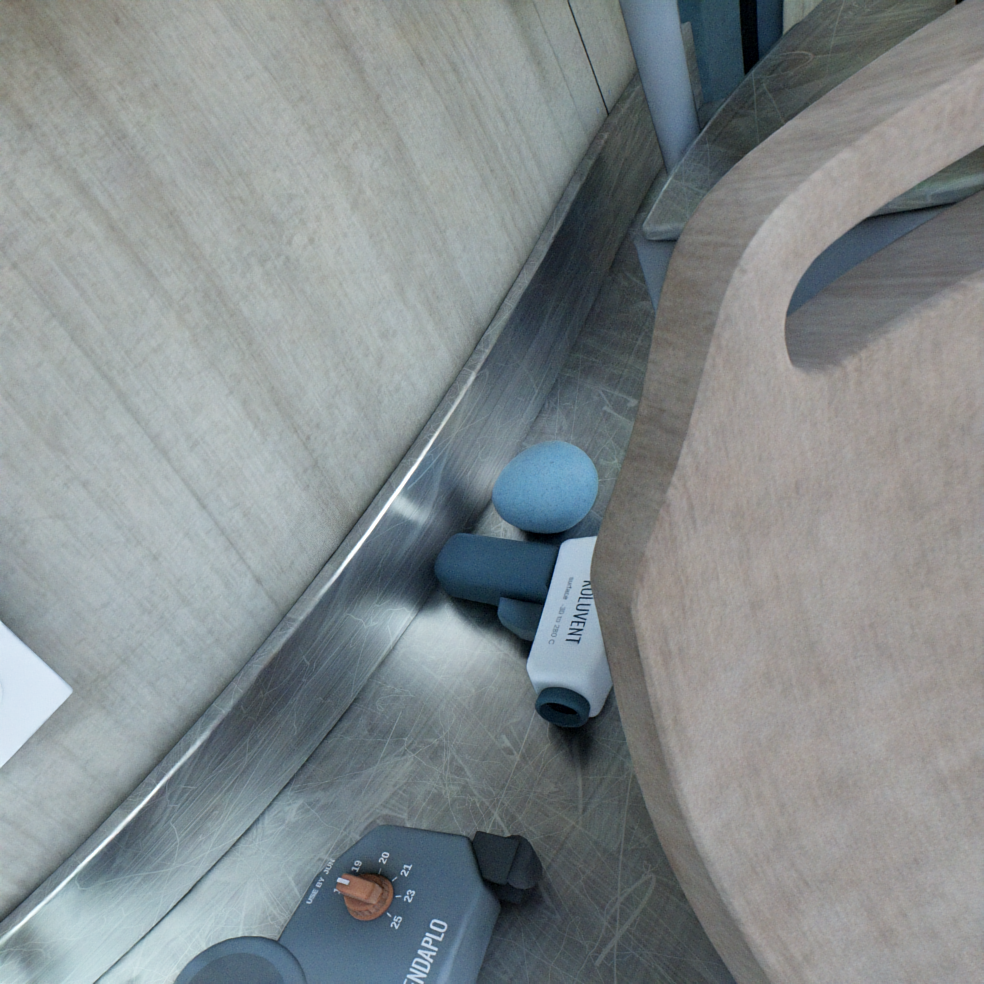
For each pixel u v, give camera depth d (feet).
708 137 1.442
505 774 1.156
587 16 1.800
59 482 1.229
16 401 1.181
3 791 1.262
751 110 1.420
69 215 1.178
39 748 1.279
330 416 1.457
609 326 1.718
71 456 1.232
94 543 1.270
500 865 0.925
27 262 1.160
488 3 1.586
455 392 1.566
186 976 1.108
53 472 1.222
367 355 1.483
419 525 1.536
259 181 1.321
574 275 1.749
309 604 1.431
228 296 1.320
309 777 1.457
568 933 0.904
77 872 1.284
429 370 1.576
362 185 1.431
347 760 1.427
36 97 1.129
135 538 1.302
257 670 1.395
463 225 1.586
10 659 1.041
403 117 1.469
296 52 1.327
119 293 1.231
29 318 1.173
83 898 1.298
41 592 1.241
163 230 1.250
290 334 1.389
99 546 1.274
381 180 1.453
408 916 0.954
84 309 1.209
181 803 1.358
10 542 1.207
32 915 1.258
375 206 1.452
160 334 1.272
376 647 1.530
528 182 1.705
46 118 1.141
